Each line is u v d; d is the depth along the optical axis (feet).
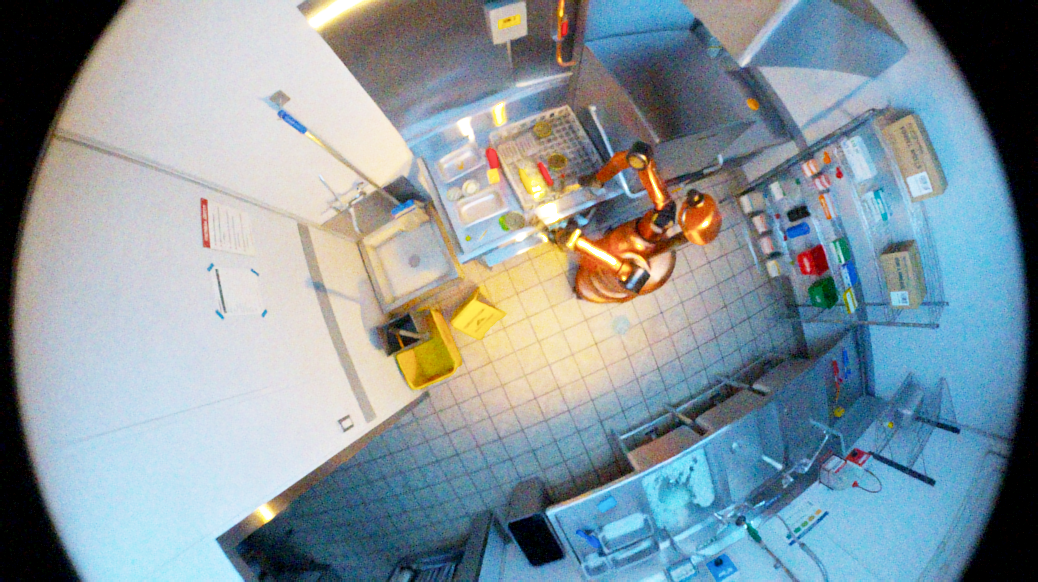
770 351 8.041
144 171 1.554
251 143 2.840
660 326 8.213
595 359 8.331
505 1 2.523
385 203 6.573
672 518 5.791
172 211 2.143
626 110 3.681
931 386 2.511
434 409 8.596
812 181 5.029
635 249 4.812
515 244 7.360
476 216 5.515
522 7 2.613
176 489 1.408
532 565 6.554
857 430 4.368
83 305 0.759
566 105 5.046
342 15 1.895
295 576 8.325
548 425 8.454
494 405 8.505
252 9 1.107
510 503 8.589
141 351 1.511
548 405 8.433
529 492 7.655
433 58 3.245
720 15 1.076
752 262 7.986
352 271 7.006
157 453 1.361
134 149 1.223
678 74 3.391
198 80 1.363
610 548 5.188
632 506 5.433
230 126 2.315
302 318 4.597
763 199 6.053
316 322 4.959
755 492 5.249
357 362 5.805
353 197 5.369
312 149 3.782
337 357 5.211
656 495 5.807
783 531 3.888
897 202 2.698
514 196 5.483
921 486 1.698
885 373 4.197
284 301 4.255
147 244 1.725
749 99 4.986
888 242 3.342
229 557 1.574
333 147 4.031
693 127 3.425
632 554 5.389
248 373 3.048
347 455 4.305
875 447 3.599
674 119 3.436
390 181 5.866
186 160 2.152
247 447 2.578
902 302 2.853
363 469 8.797
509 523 6.759
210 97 1.701
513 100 4.785
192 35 0.804
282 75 2.207
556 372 8.393
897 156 1.874
